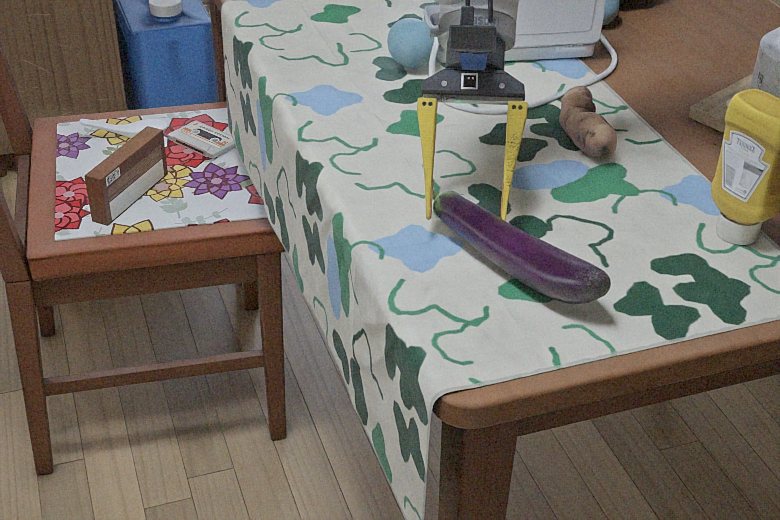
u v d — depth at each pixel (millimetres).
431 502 1750
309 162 1221
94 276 1587
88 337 2056
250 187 1674
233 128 1627
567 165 1223
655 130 1291
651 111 1327
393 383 1026
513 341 981
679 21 1537
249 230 1587
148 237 1569
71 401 1919
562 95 1346
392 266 1065
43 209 1621
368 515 1727
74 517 1713
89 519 1711
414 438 991
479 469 1015
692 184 1196
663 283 1053
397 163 1220
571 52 1429
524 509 1742
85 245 1551
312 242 1258
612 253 1091
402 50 1367
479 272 1062
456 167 1215
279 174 1369
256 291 2101
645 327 1000
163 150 1668
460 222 1073
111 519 1711
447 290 1039
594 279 975
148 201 1638
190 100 2514
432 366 948
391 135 1269
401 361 989
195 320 2101
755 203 1064
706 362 980
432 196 1096
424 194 1171
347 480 1784
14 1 2256
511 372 948
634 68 1418
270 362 1746
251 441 1850
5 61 1741
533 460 1826
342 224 1127
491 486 1035
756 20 1544
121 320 2097
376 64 1413
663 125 1300
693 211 1153
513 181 1194
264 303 1673
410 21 1375
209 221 1599
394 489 1092
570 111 1256
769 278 1062
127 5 2491
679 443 1863
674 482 1793
